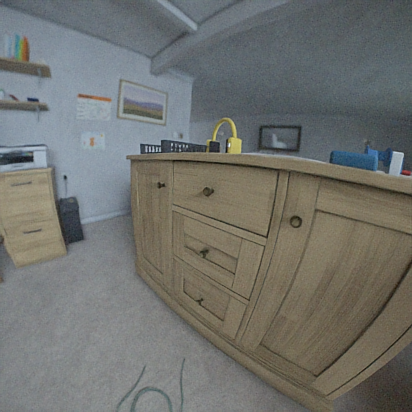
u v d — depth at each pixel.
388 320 0.169
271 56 1.474
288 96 2.512
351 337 0.225
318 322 0.285
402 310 0.153
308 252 0.299
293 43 1.147
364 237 0.213
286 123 3.562
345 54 1.025
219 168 0.424
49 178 0.858
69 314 0.578
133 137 1.916
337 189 0.238
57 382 0.292
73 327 0.520
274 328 0.377
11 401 0.191
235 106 3.637
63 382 0.300
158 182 0.597
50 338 0.429
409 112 1.419
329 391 0.244
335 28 0.784
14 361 0.289
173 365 0.462
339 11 0.626
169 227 0.638
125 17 0.933
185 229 0.570
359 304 0.218
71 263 0.963
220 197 0.439
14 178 0.667
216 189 0.444
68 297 0.676
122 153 1.862
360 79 1.295
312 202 0.276
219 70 2.026
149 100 1.906
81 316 0.591
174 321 0.681
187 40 1.241
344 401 0.262
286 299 0.345
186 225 0.562
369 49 0.830
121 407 0.285
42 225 0.868
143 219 0.816
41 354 0.355
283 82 2.050
